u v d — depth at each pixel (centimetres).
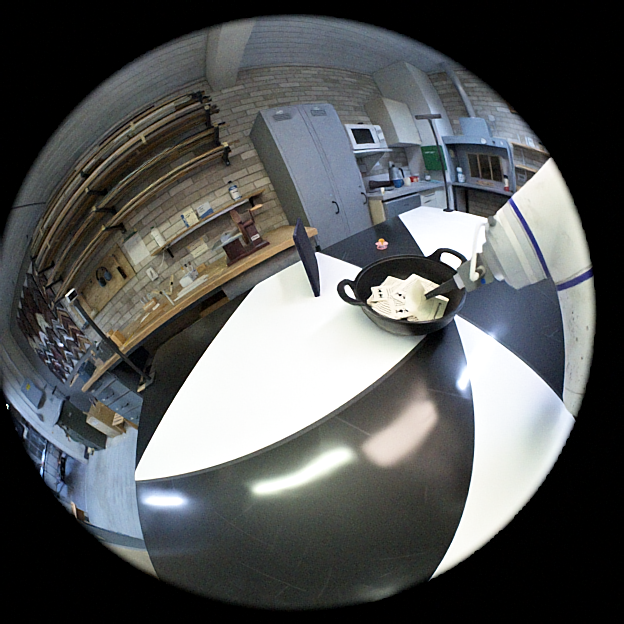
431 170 131.4
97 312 110.5
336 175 103.3
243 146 102.8
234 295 105.2
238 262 103.1
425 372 24.4
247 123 90.7
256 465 22.6
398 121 93.1
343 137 87.4
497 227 8.7
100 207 63.0
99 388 88.3
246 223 104.3
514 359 14.7
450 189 126.0
